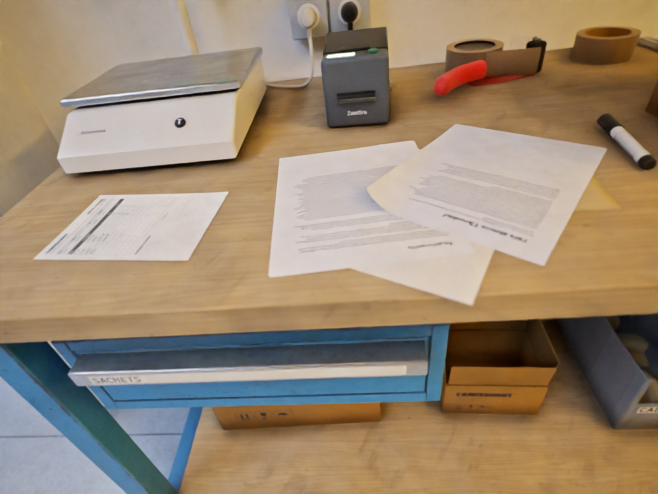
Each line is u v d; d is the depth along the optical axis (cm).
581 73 76.8
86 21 92.2
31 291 44.5
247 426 99.1
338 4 83.1
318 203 51.5
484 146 58.3
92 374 48.0
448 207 47.2
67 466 118.3
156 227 51.7
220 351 48.2
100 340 48.6
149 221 53.1
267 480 89.9
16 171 97.5
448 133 63.0
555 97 69.3
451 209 46.8
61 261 48.3
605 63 78.5
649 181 46.8
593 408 93.8
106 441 67.4
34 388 55.5
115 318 40.5
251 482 90.0
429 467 88.0
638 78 71.5
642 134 55.6
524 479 84.0
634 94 66.4
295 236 46.5
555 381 100.1
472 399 92.3
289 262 43.0
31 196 63.4
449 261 40.1
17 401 138.5
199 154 62.7
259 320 39.8
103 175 66.4
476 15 88.3
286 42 93.2
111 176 65.7
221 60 75.7
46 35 94.4
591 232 41.1
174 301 40.4
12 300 43.6
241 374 46.6
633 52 78.3
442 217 45.8
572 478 83.1
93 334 42.3
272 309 38.7
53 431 127.9
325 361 45.3
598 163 51.0
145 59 96.9
